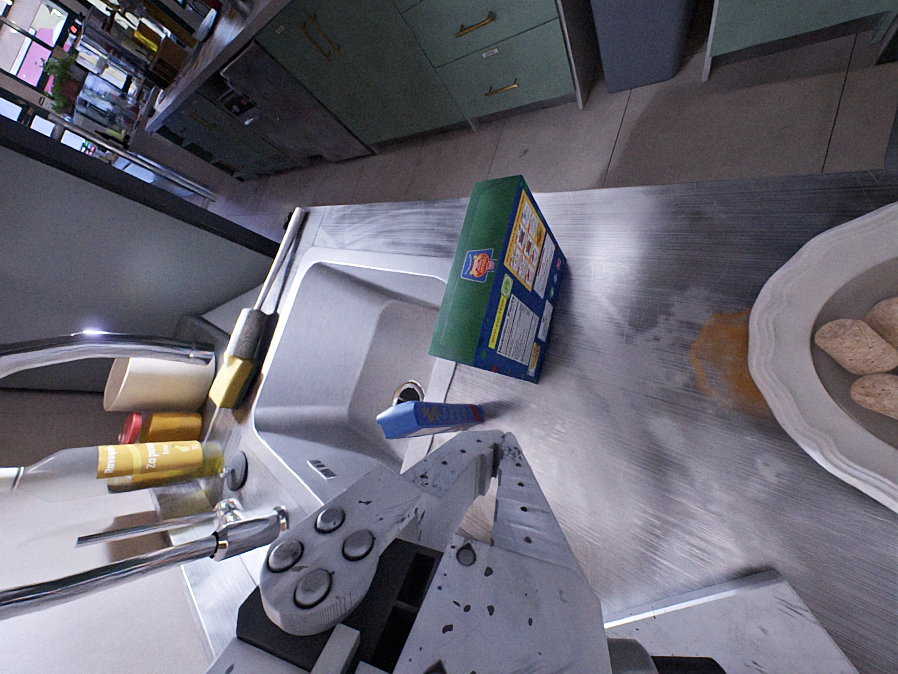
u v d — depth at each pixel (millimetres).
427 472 96
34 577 381
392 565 65
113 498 534
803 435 165
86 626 349
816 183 212
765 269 216
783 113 961
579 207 304
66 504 494
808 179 215
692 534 204
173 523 385
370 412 670
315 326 616
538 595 57
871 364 159
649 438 229
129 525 492
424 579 68
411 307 678
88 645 333
